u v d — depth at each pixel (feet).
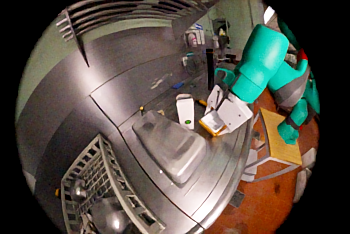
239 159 0.650
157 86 1.960
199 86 2.031
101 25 0.509
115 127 1.578
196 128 1.135
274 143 0.674
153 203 0.598
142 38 1.181
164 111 1.602
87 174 0.887
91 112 1.096
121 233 0.249
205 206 0.470
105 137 1.467
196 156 0.595
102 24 0.477
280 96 0.224
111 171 0.661
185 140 0.698
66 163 0.797
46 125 0.433
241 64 0.330
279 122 0.807
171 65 1.956
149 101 1.984
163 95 2.080
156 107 1.777
